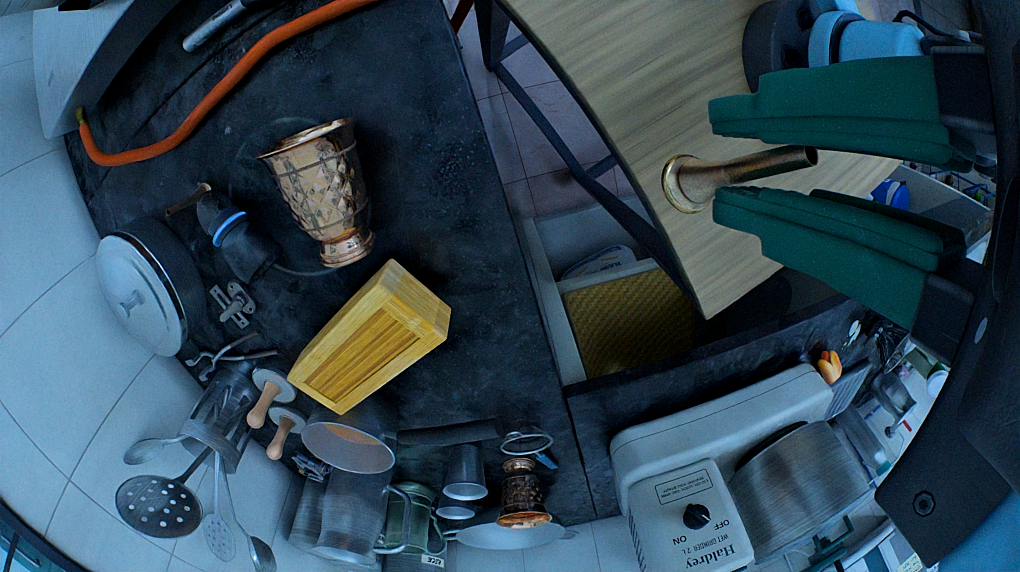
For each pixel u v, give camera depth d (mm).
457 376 419
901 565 189
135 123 192
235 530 363
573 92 281
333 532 376
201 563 259
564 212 1147
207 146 234
